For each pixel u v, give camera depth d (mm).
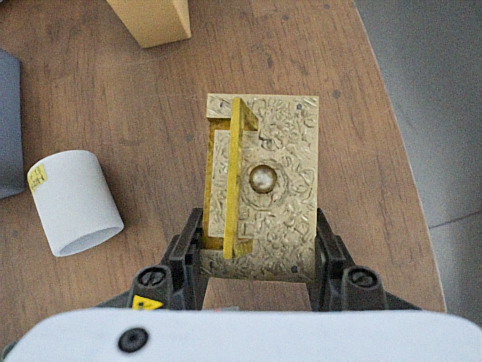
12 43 275
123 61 261
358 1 1235
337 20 251
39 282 241
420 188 1119
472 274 1062
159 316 52
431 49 1186
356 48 247
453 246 1082
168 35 248
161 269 89
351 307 72
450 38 1187
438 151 1131
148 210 242
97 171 220
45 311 237
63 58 266
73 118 257
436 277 219
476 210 1091
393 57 1192
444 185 1113
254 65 251
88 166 212
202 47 257
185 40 259
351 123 239
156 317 51
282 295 226
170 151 247
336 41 249
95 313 52
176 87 253
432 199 1110
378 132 237
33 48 271
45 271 241
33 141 258
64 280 239
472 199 1098
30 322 237
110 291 235
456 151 1126
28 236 246
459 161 1120
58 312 236
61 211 188
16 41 275
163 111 252
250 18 257
